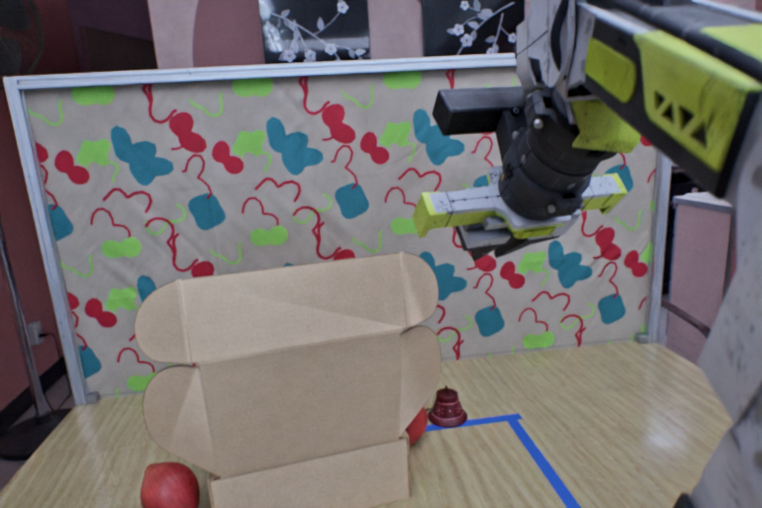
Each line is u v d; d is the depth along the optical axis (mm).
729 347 152
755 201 140
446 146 982
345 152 962
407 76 944
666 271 3917
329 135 952
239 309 543
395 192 991
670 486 683
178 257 970
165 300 532
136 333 551
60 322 953
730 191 157
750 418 147
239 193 956
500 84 967
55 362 3133
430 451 788
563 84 298
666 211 1047
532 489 693
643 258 1088
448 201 406
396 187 989
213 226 965
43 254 921
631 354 1069
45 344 3040
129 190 932
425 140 975
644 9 172
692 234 2672
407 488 687
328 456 644
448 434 829
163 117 910
